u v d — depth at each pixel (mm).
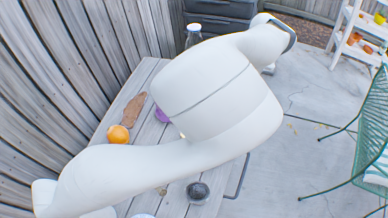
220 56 157
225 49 163
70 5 566
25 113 535
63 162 763
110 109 848
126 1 859
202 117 165
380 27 1022
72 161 259
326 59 1702
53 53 586
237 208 1096
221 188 642
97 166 230
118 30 895
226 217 1072
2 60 395
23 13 399
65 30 598
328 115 1368
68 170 252
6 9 334
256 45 254
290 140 1296
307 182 1124
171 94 165
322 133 1295
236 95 159
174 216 601
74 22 622
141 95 856
